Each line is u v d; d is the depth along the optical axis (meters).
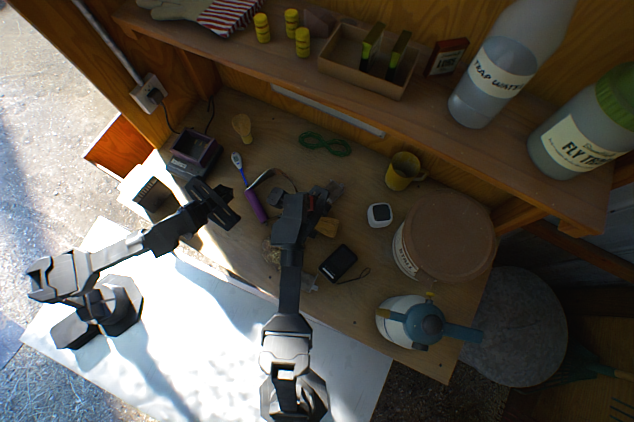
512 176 0.437
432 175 0.901
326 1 0.541
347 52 0.509
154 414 0.814
